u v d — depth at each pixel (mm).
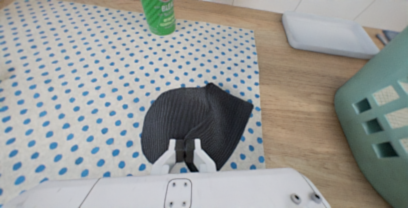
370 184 211
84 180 90
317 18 412
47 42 276
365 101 286
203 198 86
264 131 236
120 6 367
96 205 78
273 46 349
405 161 165
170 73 271
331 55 355
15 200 75
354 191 204
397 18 419
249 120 240
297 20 414
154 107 181
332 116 264
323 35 389
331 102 281
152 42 308
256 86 278
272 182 100
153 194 85
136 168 187
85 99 228
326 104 277
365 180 213
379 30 441
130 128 213
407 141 215
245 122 227
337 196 199
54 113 213
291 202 88
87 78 247
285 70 312
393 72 181
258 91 272
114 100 232
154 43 307
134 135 209
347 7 406
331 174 213
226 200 86
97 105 225
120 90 242
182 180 95
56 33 294
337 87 303
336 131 250
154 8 264
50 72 247
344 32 407
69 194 81
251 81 282
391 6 393
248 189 93
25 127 199
